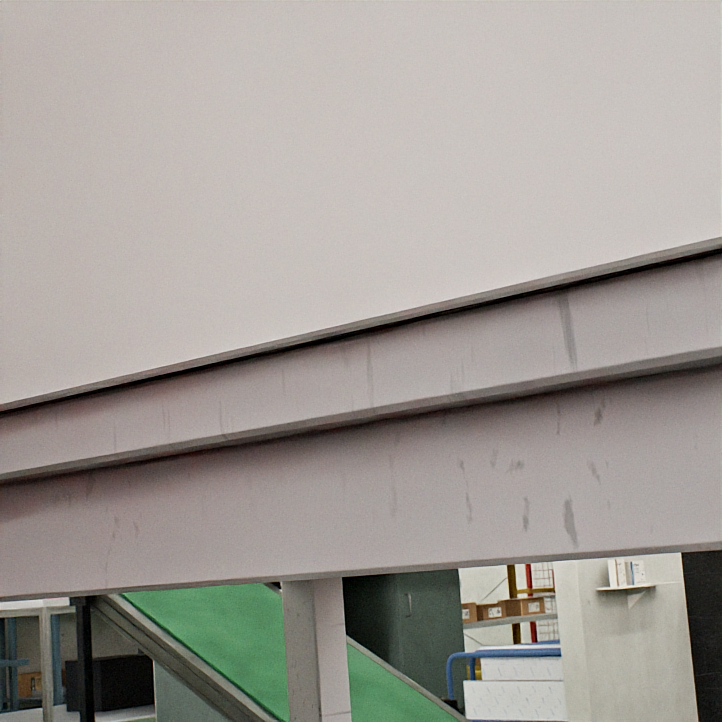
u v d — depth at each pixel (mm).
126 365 363
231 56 343
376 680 3430
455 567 309
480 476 305
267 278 330
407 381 307
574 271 273
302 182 324
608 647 4943
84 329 376
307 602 1090
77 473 401
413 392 306
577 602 4869
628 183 266
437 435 313
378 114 310
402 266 302
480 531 304
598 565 4976
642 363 269
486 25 291
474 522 305
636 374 277
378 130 309
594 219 270
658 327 266
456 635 7465
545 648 5284
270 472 348
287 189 327
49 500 408
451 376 299
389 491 322
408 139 303
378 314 306
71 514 400
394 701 3342
